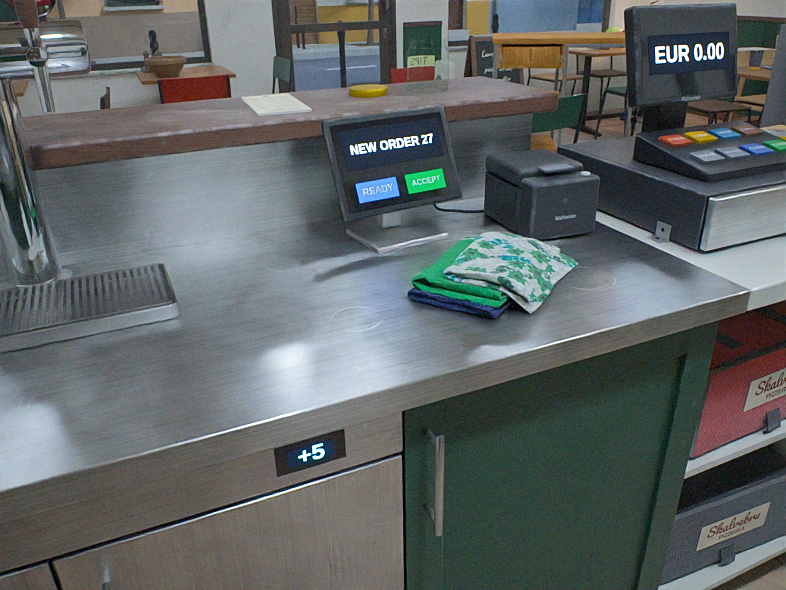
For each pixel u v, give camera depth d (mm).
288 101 1296
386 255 1150
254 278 1072
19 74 929
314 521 845
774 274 1045
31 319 944
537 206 1149
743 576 1592
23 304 990
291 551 849
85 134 1074
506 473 977
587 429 1015
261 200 1241
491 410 899
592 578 1194
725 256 1116
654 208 1200
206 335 901
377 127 1153
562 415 978
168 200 1170
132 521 734
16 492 635
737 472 1474
